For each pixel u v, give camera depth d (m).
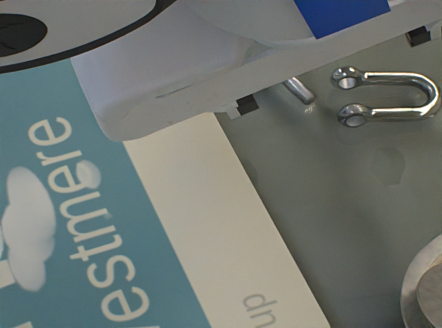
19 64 0.363
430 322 0.552
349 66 0.614
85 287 0.554
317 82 0.640
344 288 0.564
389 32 0.518
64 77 0.630
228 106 0.559
